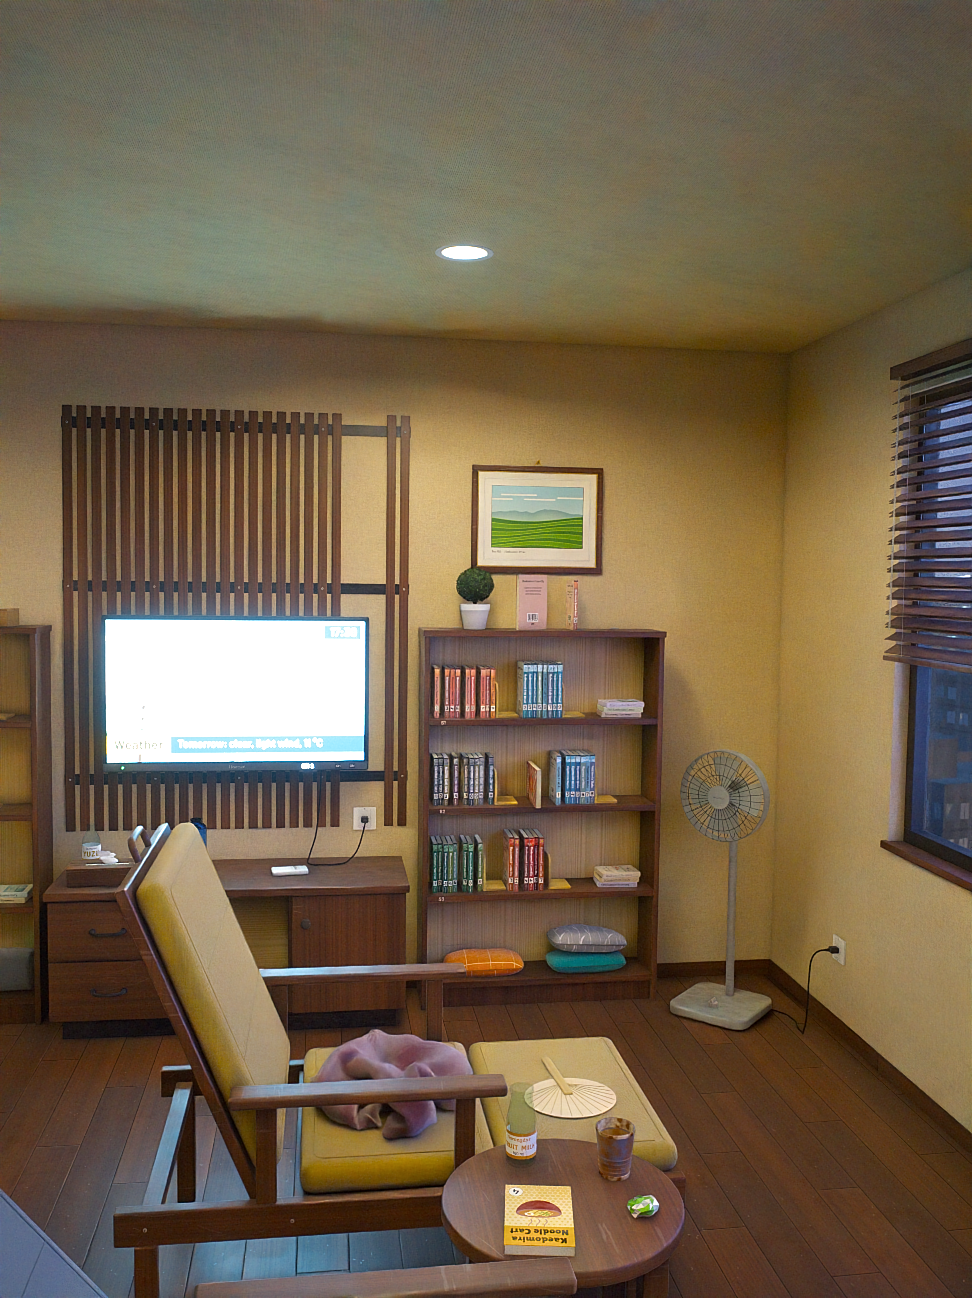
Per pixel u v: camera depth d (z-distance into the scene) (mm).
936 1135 3168
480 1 1697
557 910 4301
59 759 4026
